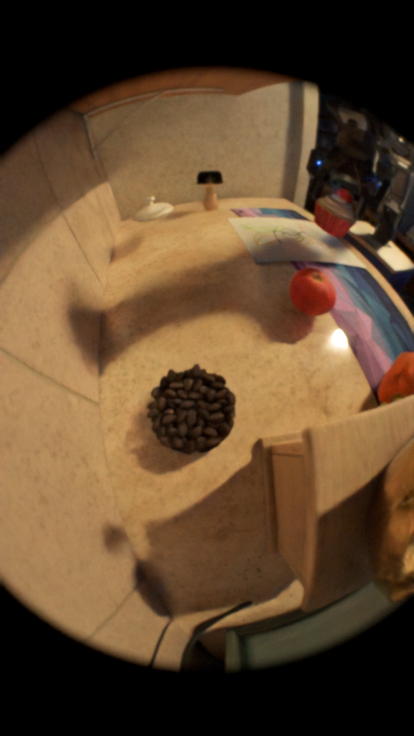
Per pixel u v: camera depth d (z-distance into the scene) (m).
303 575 0.054
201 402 0.155
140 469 0.160
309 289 0.179
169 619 0.064
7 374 0.067
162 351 0.212
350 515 0.053
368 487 0.057
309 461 0.068
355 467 0.062
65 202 0.122
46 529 0.050
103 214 0.270
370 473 0.060
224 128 0.208
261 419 0.176
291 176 0.385
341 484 0.060
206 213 0.379
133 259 0.300
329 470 0.064
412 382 0.109
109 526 0.111
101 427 0.174
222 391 0.155
